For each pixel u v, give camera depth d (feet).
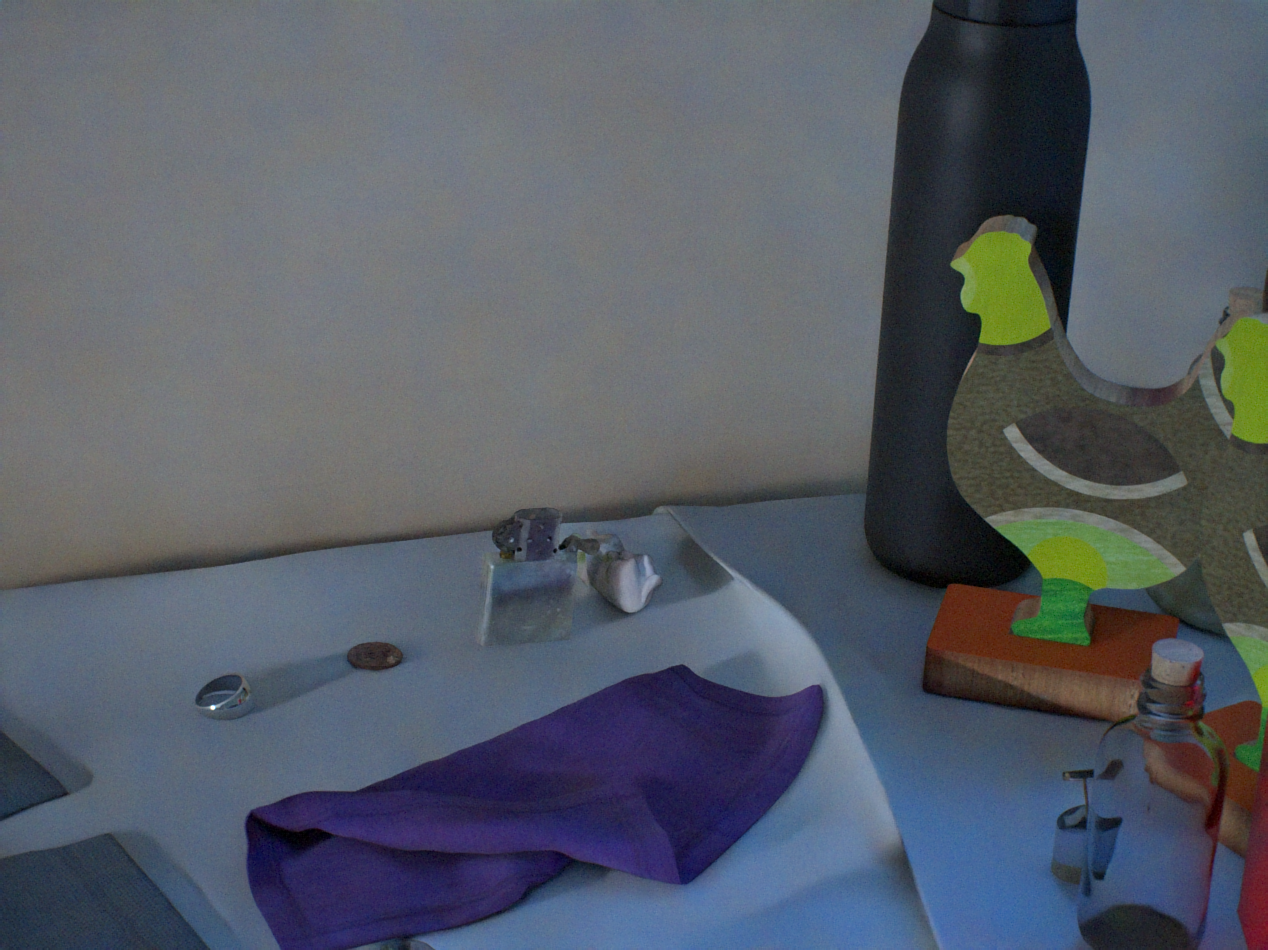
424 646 3.498
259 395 3.798
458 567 3.649
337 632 3.507
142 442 3.769
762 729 3.331
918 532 3.645
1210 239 4.205
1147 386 4.275
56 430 3.722
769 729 3.326
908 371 3.578
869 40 3.885
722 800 3.183
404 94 3.693
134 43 3.547
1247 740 3.248
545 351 3.913
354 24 3.632
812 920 2.992
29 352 3.666
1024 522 3.387
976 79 3.404
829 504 3.895
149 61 3.563
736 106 3.859
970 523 3.623
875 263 4.031
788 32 3.840
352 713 3.345
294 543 3.905
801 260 3.989
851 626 3.560
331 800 3.075
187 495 3.822
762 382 4.049
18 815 3.116
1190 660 2.827
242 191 3.673
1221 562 3.166
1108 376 4.244
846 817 3.172
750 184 3.914
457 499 3.962
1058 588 3.410
